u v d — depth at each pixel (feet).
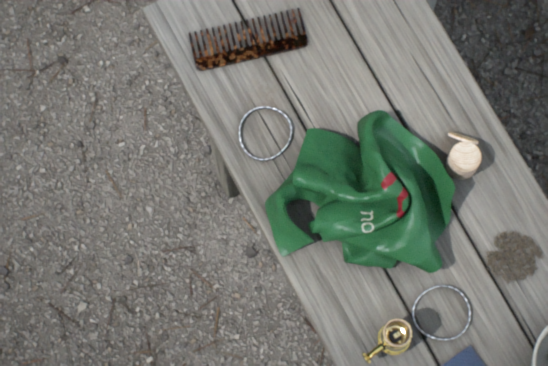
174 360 6.499
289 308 6.555
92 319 6.557
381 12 5.368
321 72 5.308
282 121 5.258
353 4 5.378
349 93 5.284
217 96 5.289
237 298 6.572
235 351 6.505
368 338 5.034
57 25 6.954
